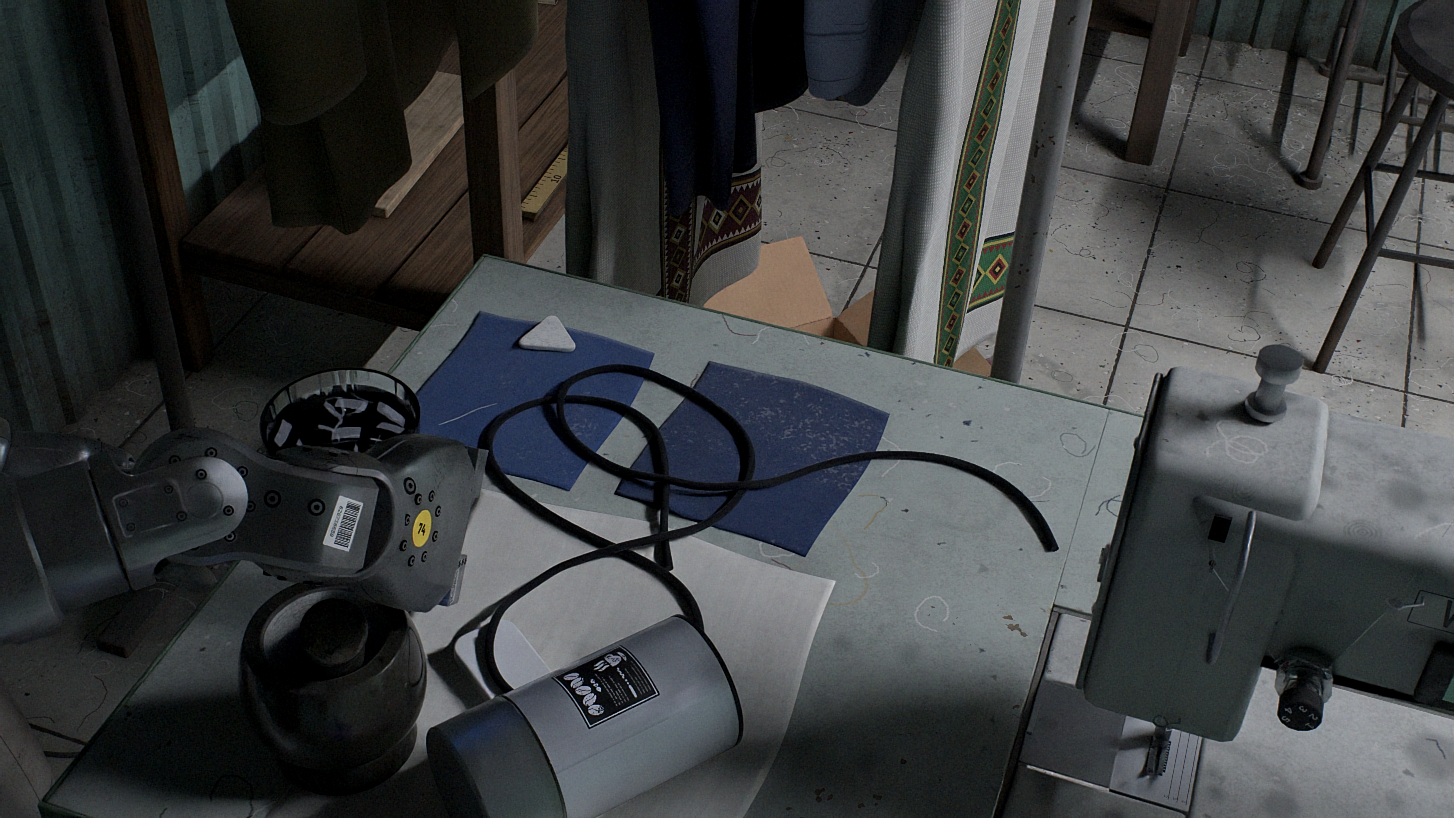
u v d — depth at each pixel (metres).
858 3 1.196
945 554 1.114
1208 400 0.849
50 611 0.703
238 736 0.981
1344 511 0.807
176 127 2.364
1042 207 1.451
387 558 0.787
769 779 0.973
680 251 1.624
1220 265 2.698
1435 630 0.810
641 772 0.913
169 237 2.250
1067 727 1.007
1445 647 0.810
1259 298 2.635
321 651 0.857
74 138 2.176
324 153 1.448
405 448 0.826
